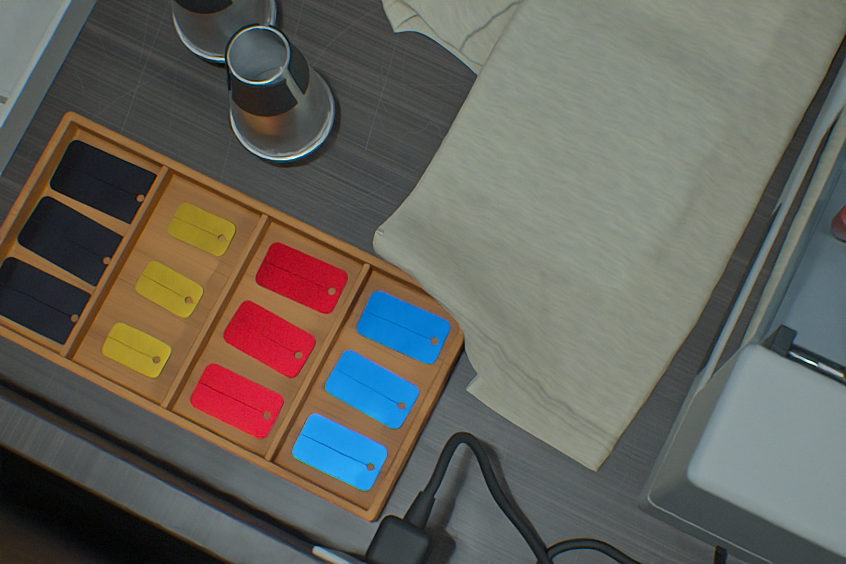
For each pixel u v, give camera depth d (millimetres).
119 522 931
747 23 871
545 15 880
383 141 883
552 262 857
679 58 864
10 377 864
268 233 870
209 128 890
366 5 902
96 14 909
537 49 874
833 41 862
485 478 787
